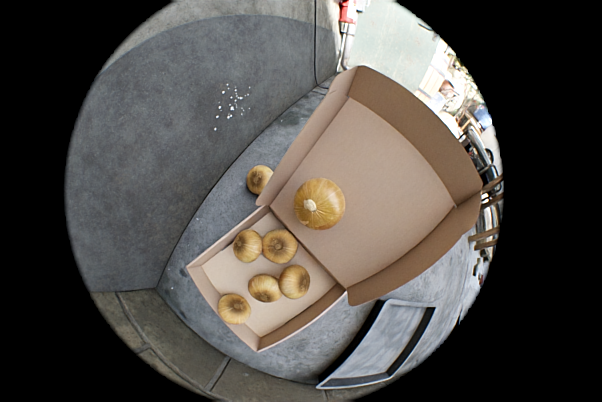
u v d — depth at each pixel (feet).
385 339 0.540
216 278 1.015
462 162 0.204
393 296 0.829
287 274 0.857
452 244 0.212
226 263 1.086
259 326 0.811
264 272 1.060
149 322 0.340
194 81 0.575
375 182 0.615
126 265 0.466
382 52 1.642
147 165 0.584
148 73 0.251
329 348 0.645
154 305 0.593
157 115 0.490
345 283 0.778
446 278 0.660
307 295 0.957
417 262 0.380
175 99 0.543
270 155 1.596
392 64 1.756
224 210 1.318
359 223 0.695
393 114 0.452
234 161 1.602
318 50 1.550
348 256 0.753
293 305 0.918
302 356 0.616
